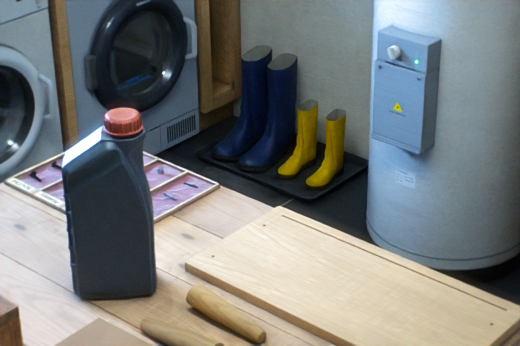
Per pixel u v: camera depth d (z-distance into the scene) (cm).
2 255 227.8
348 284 213.4
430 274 216.0
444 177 337.9
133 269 210.8
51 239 232.8
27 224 238.1
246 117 434.6
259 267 218.8
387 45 323.5
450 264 351.6
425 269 217.6
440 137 332.4
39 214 241.6
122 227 206.4
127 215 205.4
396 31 323.4
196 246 229.8
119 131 199.1
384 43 323.9
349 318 204.0
